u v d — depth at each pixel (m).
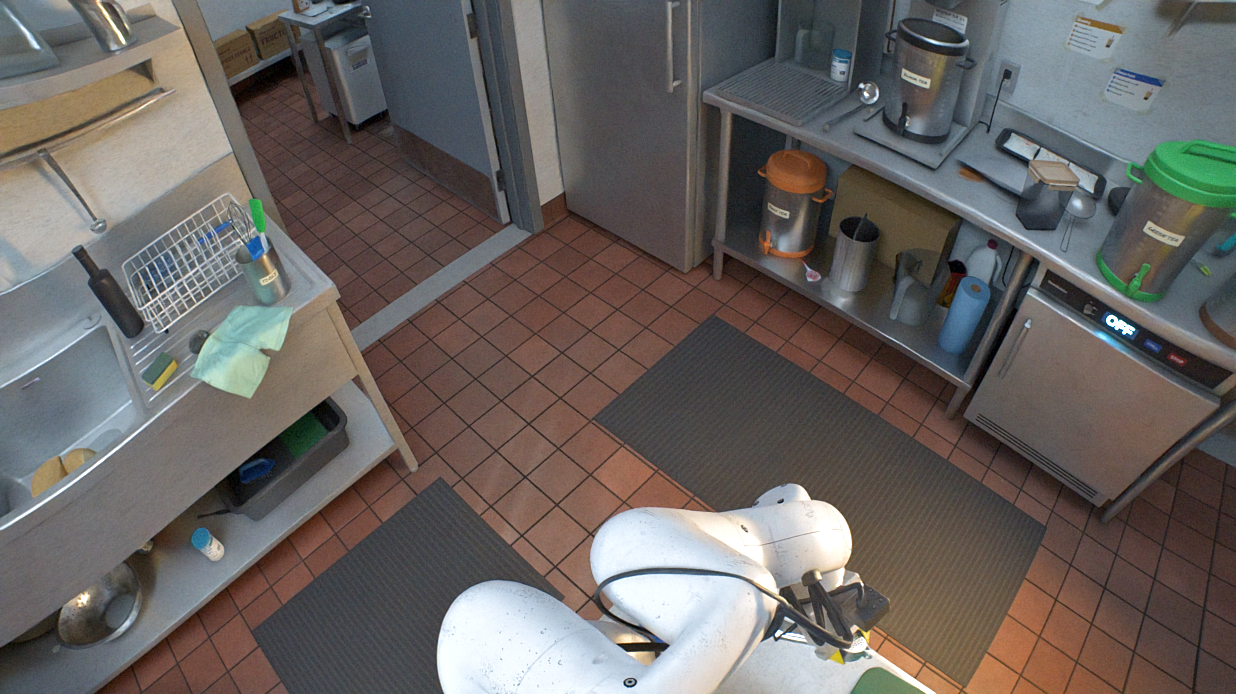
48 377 1.482
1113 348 1.508
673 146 2.360
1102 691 1.510
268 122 4.323
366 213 3.320
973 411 2.144
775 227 2.476
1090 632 1.631
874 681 0.875
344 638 1.815
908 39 1.633
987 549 1.886
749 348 2.537
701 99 2.211
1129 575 1.735
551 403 2.414
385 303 2.829
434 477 2.220
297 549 2.031
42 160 1.321
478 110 2.664
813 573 0.554
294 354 1.577
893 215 2.340
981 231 2.379
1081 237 1.575
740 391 2.399
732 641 0.386
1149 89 1.554
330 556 2.016
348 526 2.094
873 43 2.078
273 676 1.714
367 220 3.274
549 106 2.724
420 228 3.186
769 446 2.234
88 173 1.418
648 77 2.224
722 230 2.597
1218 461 1.990
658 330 2.630
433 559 2.004
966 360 2.158
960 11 1.665
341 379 1.748
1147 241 1.288
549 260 2.953
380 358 2.609
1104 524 1.876
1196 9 1.401
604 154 2.679
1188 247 1.238
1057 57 1.708
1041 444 1.905
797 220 2.410
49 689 1.485
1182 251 1.249
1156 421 1.497
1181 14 1.422
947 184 1.741
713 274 2.797
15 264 1.381
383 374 2.552
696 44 2.023
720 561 0.421
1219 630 1.596
